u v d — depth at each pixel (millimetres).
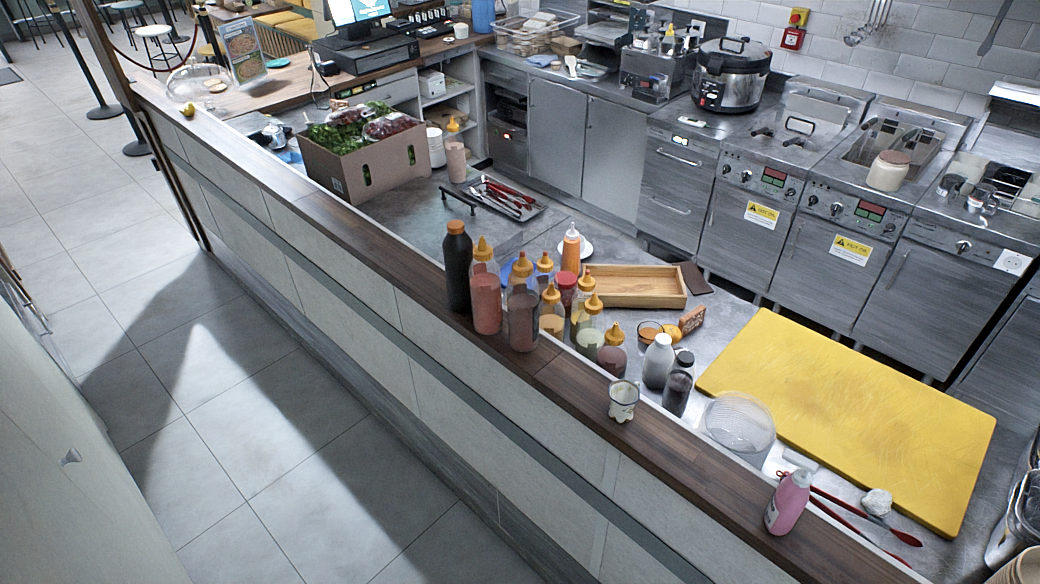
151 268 3311
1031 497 1091
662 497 1184
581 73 3107
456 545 2049
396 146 2108
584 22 3606
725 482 1079
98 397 2579
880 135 2569
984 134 2452
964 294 2183
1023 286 2064
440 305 1471
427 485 2232
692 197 2845
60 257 3398
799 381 1448
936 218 2097
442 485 2232
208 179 2542
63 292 3149
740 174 2584
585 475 1378
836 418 1359
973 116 2465
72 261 3367
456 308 1439
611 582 1575
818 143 2517
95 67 5959
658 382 1436
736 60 2584
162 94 2593
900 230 2220
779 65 2922
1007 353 2158
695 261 3038
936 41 2429
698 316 1595
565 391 1250
